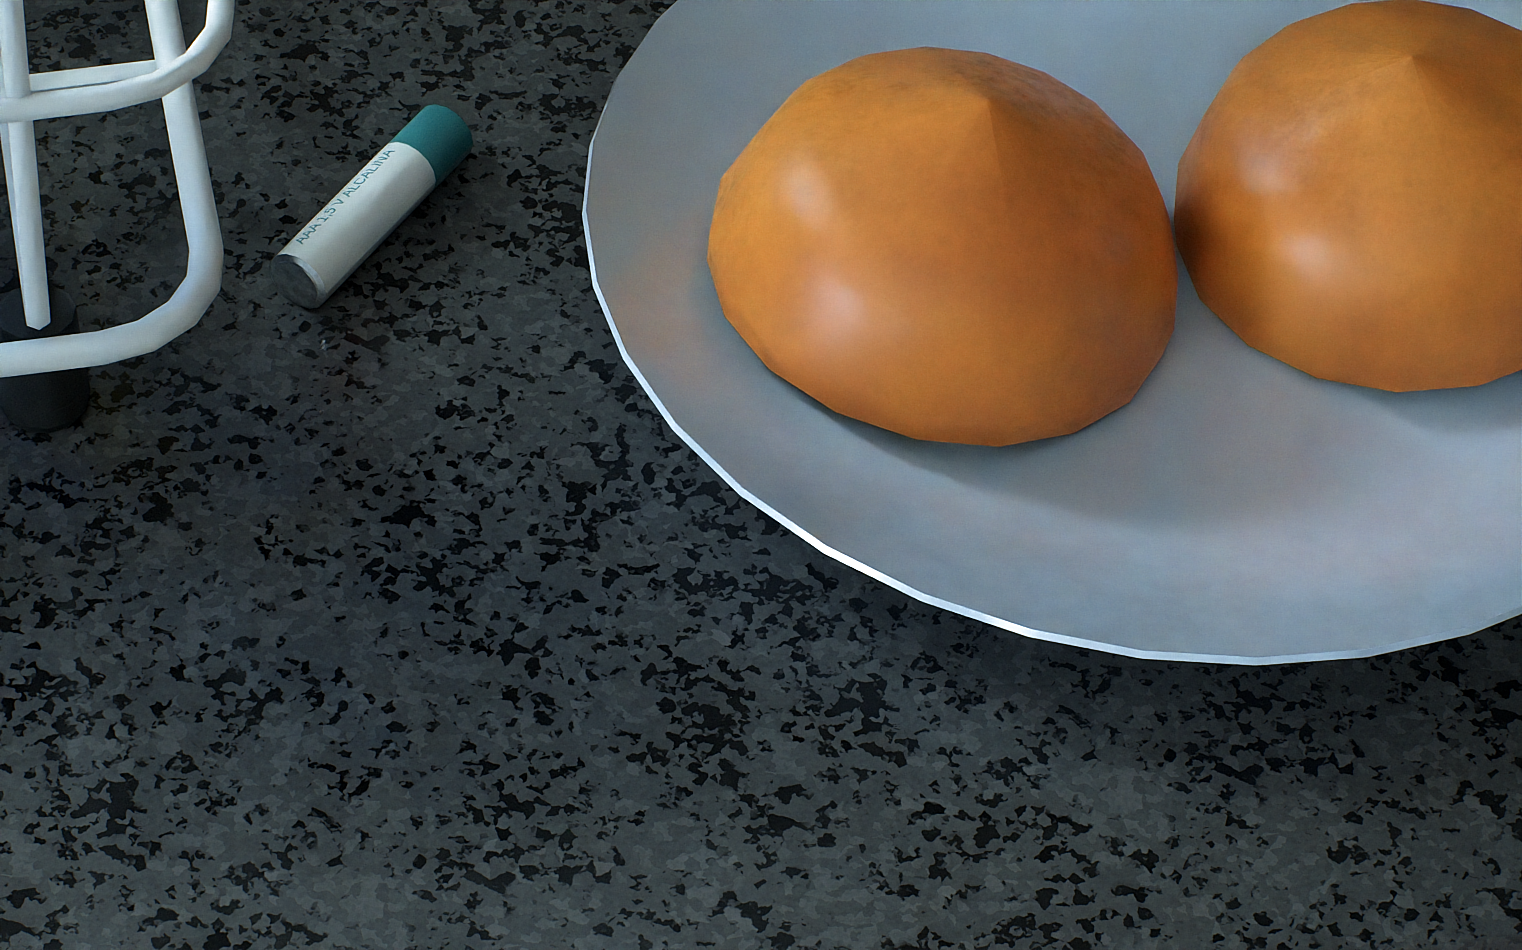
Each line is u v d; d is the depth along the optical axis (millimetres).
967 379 614
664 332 628
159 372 637
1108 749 593
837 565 616
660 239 644
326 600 606
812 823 582
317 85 685
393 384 638
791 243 619
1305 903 575
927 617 609
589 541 617
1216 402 637
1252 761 593
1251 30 696
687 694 597
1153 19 697
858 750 591
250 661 597
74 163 669
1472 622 592
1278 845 582
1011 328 612
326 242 644
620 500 623
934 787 587
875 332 613
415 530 617
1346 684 604
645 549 616
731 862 576
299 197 666
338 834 576
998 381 615
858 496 609
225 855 573
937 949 567
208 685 594
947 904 573
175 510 617
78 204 662
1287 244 632
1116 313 621
